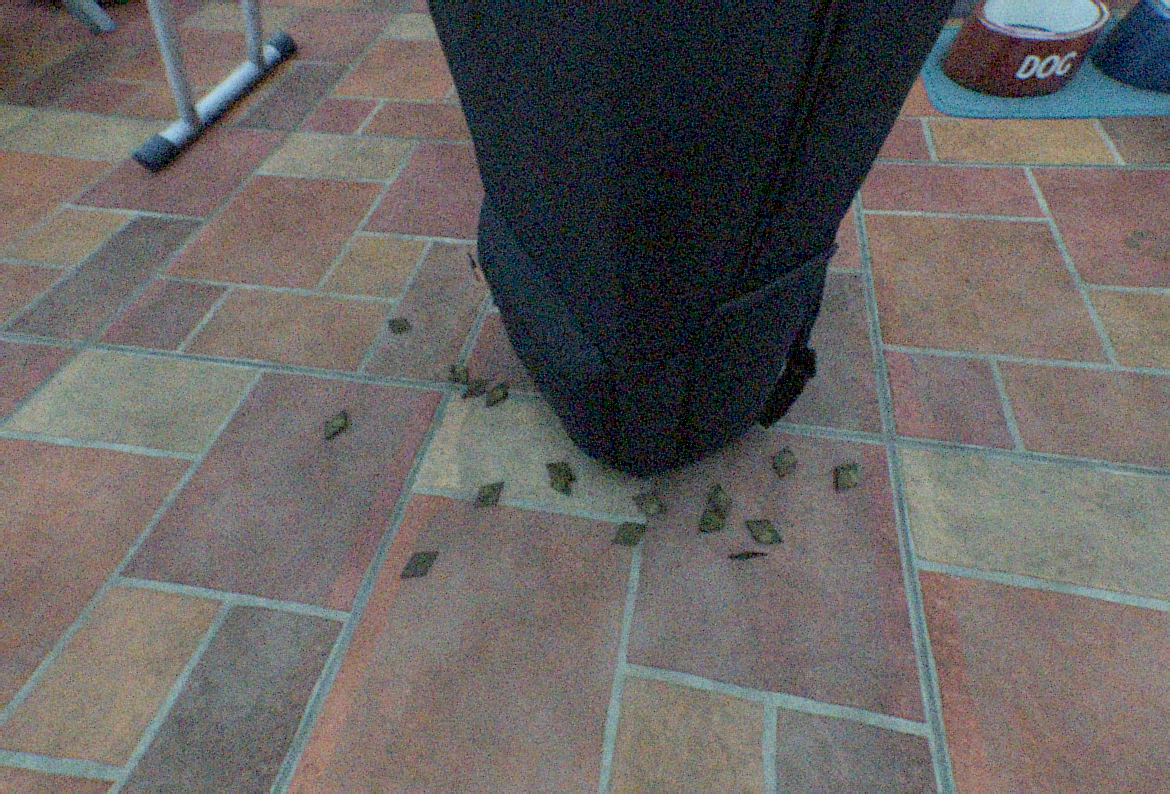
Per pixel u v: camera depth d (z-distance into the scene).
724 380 0.258
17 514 0.417
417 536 0.388
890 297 0.497
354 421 0.449
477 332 0.501
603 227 0.173
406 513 0.399
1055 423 0.413
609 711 0.320
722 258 0.181
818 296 0.313
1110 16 0.775
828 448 0.410
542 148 0.190
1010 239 0.532
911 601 0.347
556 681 0.329
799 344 0.336
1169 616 0.335
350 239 0.591
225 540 0.395
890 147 0.633
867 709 0.313
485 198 0.336
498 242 0.315
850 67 0.131
